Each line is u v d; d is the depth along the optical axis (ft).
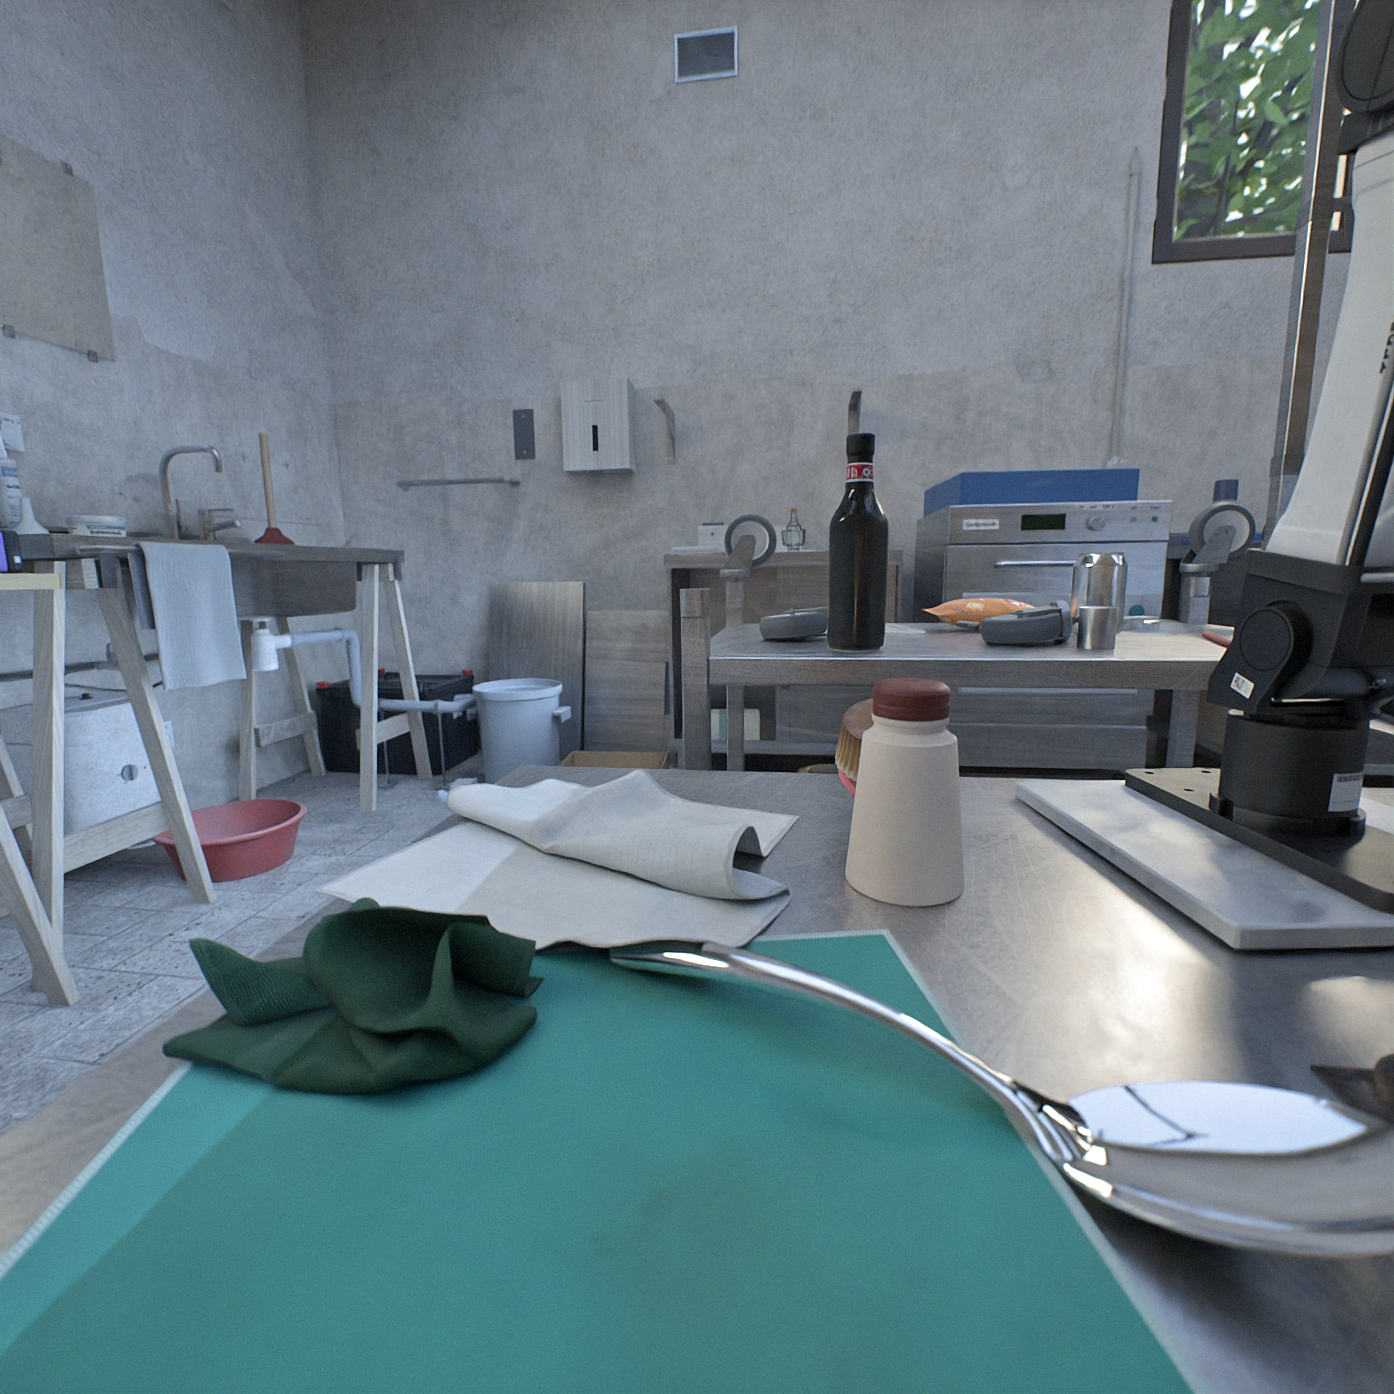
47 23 6.097
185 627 4.909
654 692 9.706
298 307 9.257
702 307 9.049
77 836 4.752
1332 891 1.089
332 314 9.763
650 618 9.748
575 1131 0.694
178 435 7.485
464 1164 0.656
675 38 8.555
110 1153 0.671
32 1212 0.619
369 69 9.154
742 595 4.144
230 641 5.323
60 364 6.268
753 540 4.068
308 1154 0.669
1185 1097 0.695
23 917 4.093
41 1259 0.565
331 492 9.958
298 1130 0.698
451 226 9.335
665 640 9.707
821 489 9.201
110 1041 3.967
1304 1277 0.547
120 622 4.907
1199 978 0.945
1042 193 8.288
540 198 9.114
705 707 2.636
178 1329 0.512
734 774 1.905
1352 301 1.089
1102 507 6.492
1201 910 1.060
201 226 7.734
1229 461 8.461
